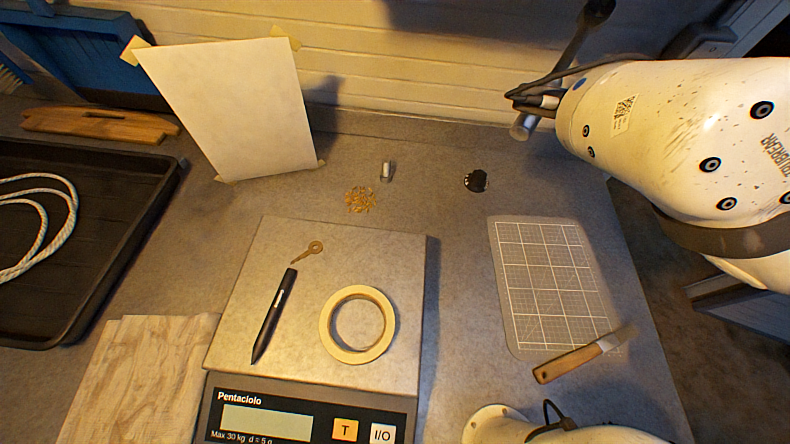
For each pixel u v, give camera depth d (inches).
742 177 5.01
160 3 21.90
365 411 15.46
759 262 6.00
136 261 22.26
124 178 26.03
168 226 23.91
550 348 20.14
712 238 6.01
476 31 21.02
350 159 28.50
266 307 16.50
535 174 28.48
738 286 49.69
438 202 26.27
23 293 20.55
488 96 25.32
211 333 19.14
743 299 49.07
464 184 27.42
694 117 4.95
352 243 18.80
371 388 14.67
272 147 23.59
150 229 23.71
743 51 20.03
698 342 53.63
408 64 23.70
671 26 19.38
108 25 20.65
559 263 23.52
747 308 50.48
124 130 28.42
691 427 46.73
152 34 24.06
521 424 13.99
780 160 4.81
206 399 15.64
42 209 23.70
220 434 15.40
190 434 16.60
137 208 24.49
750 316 51.76
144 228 22.79
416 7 20.16
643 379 19.47
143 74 25.26
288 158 25.09
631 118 6.20
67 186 25.34
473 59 22.75
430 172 28.06
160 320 19.93
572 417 18.19
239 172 24.94
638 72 6.86
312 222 19.48
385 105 27.35
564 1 18.89
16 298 20.36
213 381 15.74
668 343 53.32
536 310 21.47
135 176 26.19
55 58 25.01
